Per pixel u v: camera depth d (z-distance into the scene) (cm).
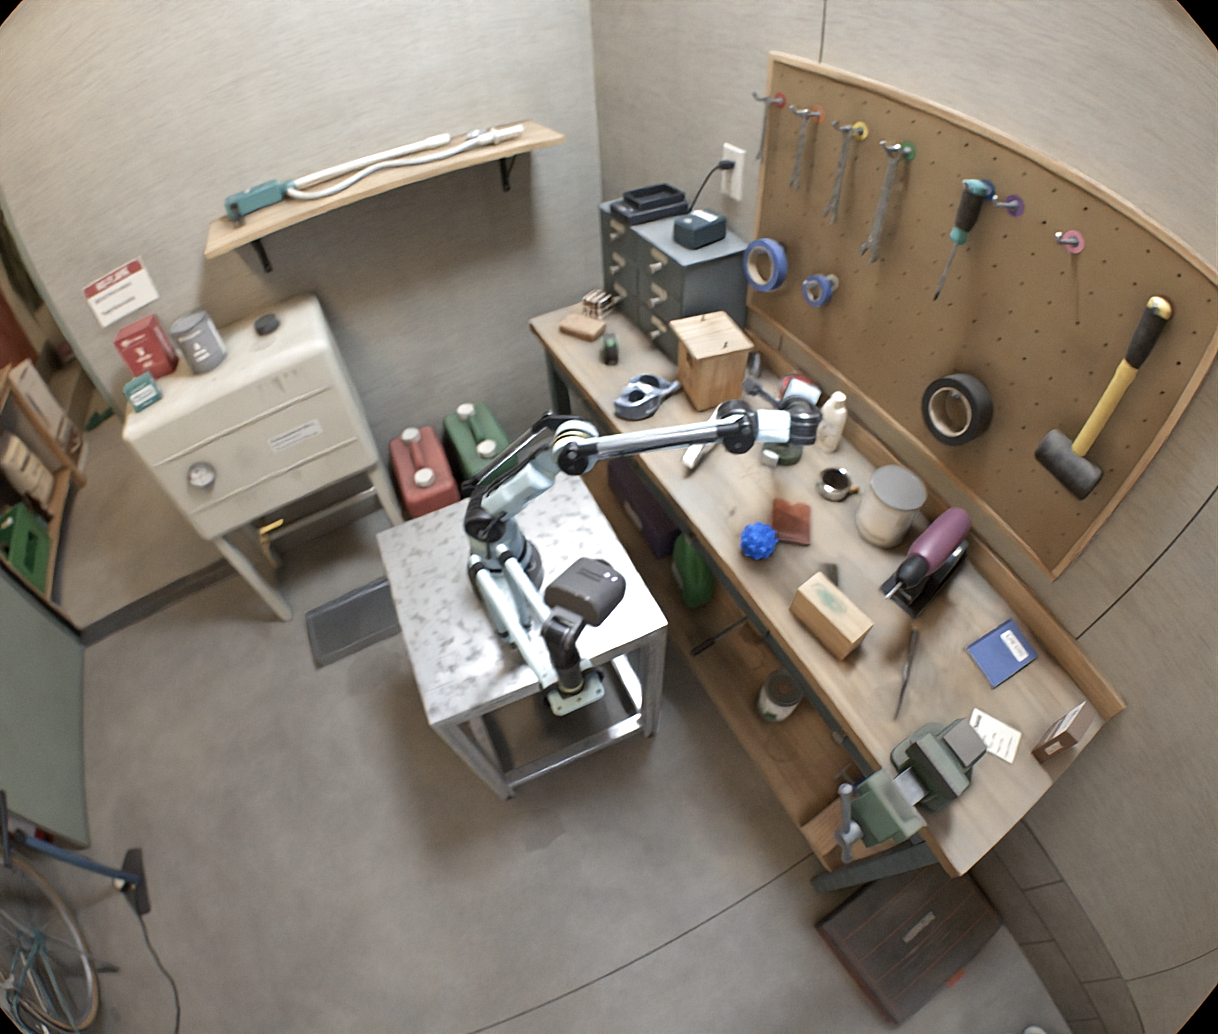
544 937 136.6
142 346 126.6
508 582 93.0
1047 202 60.1
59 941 98.6
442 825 156.9
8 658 141.5
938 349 90.9
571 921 139.2
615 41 132.3
